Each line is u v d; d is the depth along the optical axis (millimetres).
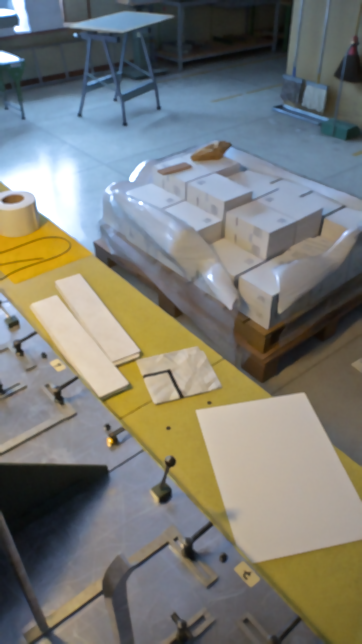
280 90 5913
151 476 998
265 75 6418
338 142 4654
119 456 1034
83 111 5336
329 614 858
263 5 7665
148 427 1167
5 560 869
